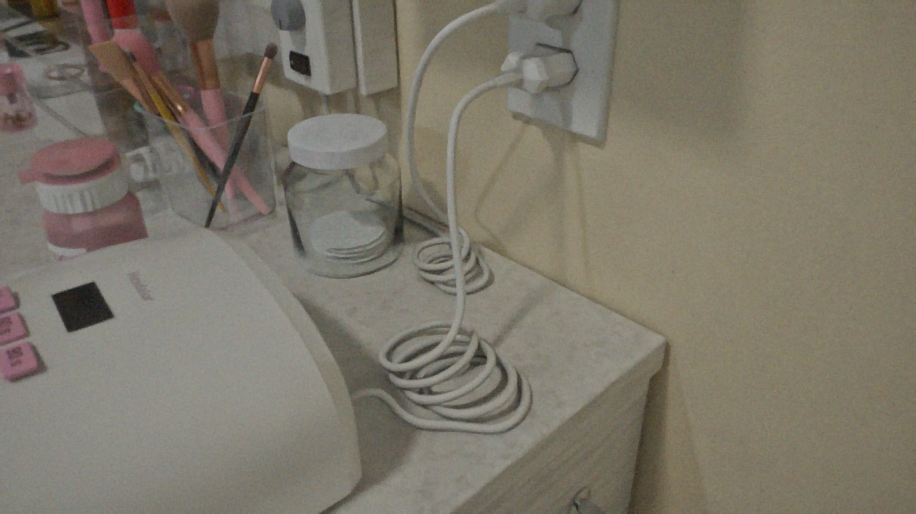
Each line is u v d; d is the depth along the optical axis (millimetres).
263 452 301
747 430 437
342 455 330
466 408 398
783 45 338
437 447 374
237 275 355
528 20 431
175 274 353
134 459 277
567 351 439
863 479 393
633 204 435
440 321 445
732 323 416
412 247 545
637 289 458
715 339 429
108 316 320
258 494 305
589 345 444
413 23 516
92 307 327
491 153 508
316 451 319
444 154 546
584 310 474
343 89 525
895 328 349
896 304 345
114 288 341
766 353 407
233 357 313
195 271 356
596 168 445
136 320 321
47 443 272
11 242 558
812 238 363
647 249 440
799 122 346
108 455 275
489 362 402
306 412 313
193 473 285
